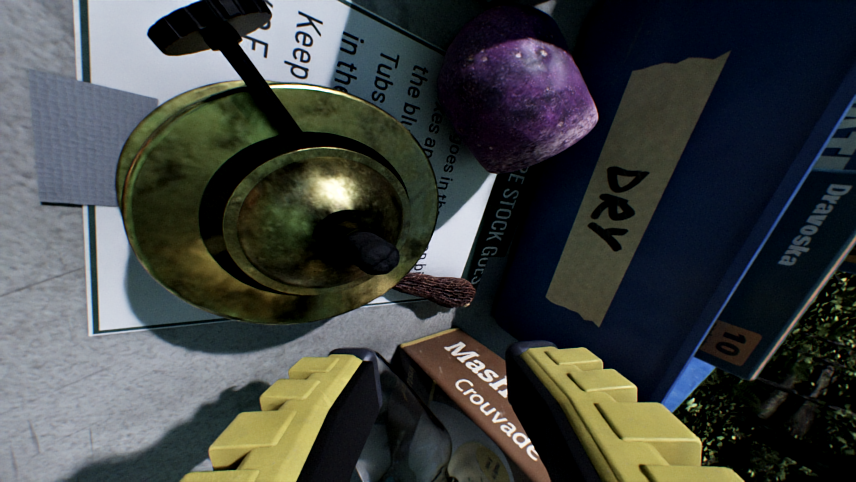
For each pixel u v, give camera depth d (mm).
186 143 67
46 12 74
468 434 145
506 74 102
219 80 95
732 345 149
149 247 71
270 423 57
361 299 110
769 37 110
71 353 104
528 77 102
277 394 66
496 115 110
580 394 60
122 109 86
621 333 155
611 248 157
